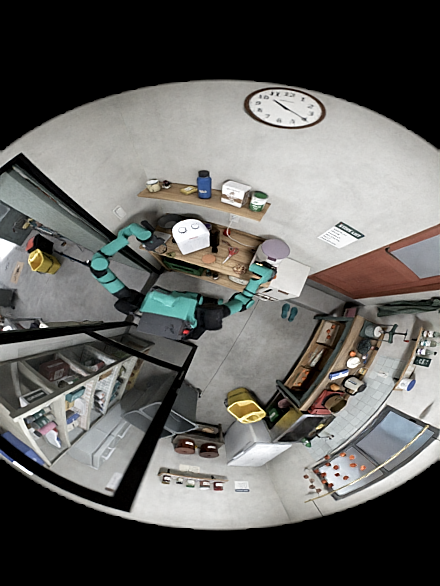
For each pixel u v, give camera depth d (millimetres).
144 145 371
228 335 2011
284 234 1046
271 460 1135
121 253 1233
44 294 1908
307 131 172
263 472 915
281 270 1372
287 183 543
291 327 2056
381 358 1128
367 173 270
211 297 2036
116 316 1959
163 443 1293
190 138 329
